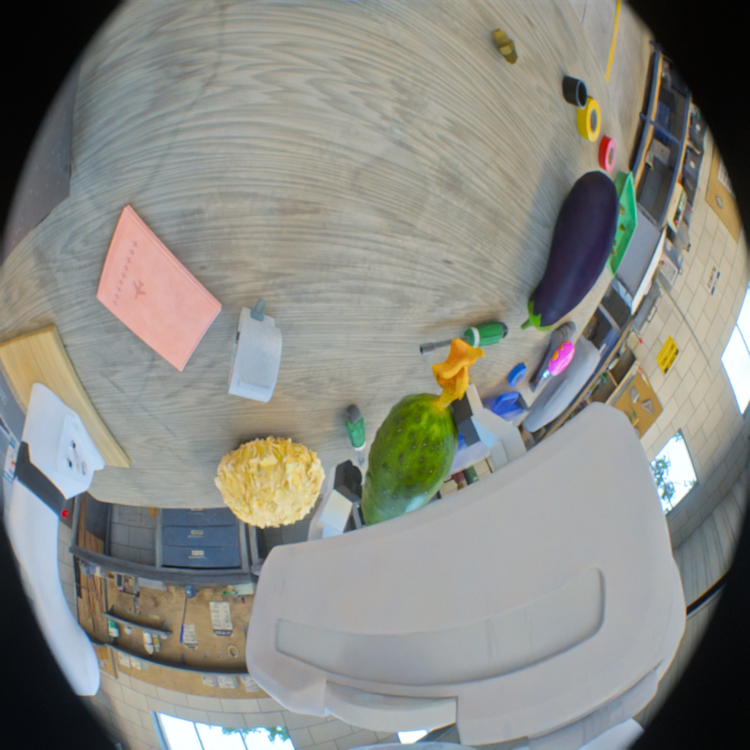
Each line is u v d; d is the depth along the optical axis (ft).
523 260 0.983
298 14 0.199
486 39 0.287
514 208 0.762
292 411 1.120
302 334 0.853
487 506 0.203
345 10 0.221
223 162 0.389
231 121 0.330
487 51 0.319
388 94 0.414
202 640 3.334
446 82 0.404
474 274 0.950
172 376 0.701
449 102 0.450
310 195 0.550
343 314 0.865
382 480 0.387
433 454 0.320
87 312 0.328
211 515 4.272
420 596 0.190
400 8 0.231
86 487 0.470
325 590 0.263
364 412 1.353
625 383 5.241
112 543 3.107
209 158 0.362
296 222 0.586
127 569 2.211
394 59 0.344
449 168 0.604
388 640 0.182
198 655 2.958
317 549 0.321
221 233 0.506
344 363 1.036
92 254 0.259
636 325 3.772
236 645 3.766
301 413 1.155
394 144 0.519
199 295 0.560
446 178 0.627
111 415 0.610
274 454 1.015
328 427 1.324
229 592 3.478
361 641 0.196
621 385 5.446
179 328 0.584
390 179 0.590
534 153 0.590
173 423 0.845
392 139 0.508
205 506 1.509
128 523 3.943
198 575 3.324
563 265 0.820
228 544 4.078
